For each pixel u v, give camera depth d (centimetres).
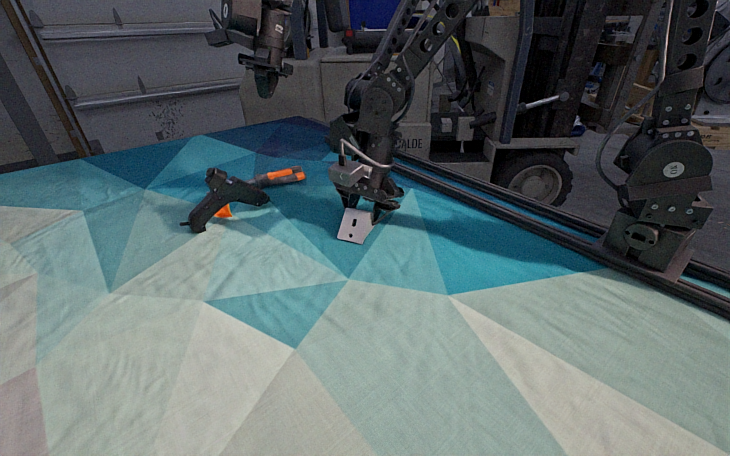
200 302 47.8
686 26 37.1
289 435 32.3
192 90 347.8
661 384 35.9
